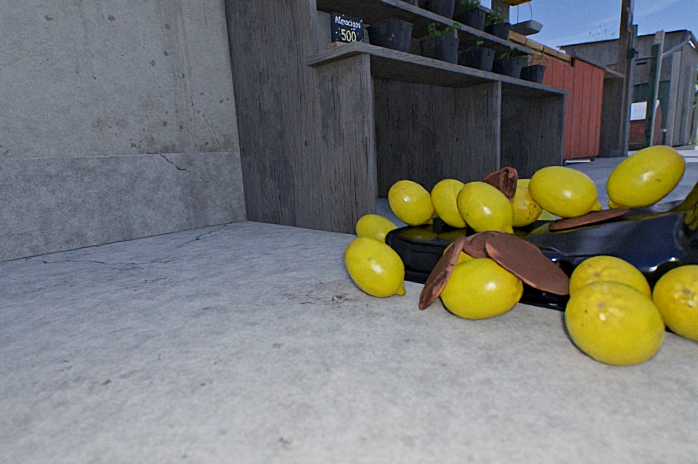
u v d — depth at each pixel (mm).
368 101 883
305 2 949
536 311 464
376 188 1747
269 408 310
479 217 570
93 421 307
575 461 243
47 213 929
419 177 1589
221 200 1233
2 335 480
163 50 1086
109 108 1008
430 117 1510
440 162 1513
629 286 320
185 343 430
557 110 1801
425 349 388
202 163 1179
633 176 510
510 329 421
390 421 287
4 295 638
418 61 990
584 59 3384
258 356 393
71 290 644
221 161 1221
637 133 6713
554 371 339
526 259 442
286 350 402
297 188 1089
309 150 1028
